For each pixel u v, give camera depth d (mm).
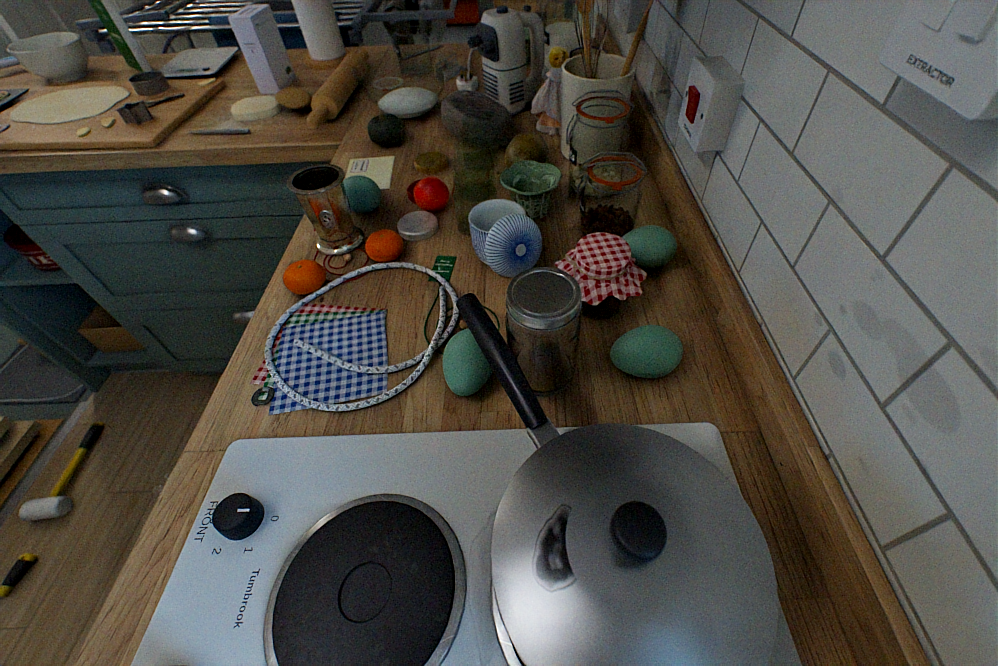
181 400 1585
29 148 929
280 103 997
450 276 638
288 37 1469
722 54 554
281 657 336
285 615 354
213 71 1165
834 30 360
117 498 1356
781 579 376
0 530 1302
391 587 366
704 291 595
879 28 316
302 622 350
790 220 427
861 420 346
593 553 279
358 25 1385
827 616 358
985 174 248
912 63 251
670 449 335
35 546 1270
